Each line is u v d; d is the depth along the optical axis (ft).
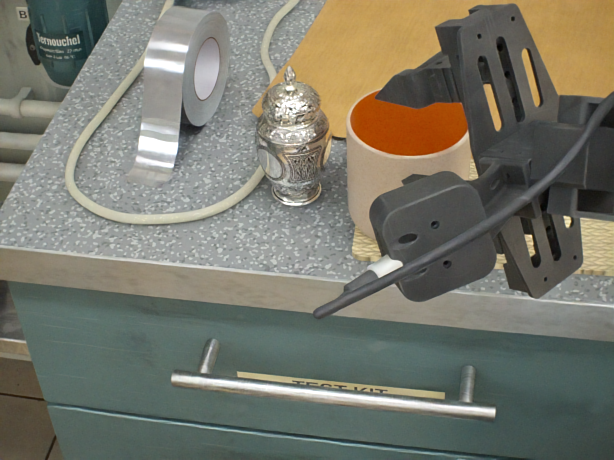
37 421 5.713
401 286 1.603
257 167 2.610
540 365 2.405
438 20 3.048
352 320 2.414
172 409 2.747
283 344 2.507
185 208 2.508
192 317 2.502
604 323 2.259
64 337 2.636
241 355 2.559
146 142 2.625
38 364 2.727
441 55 1.940
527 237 2.368
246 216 2.478
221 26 2.713
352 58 2.930
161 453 2.886
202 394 2.684
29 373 5.971
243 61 2.959
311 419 2.673
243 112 2.781
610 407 2.457
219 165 2.622
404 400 2.372
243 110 2.787
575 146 1.532
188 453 2.863
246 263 2.363
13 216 2.511
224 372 2.612
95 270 2.427
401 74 1.863
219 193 2.543
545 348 2.366
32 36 4.117
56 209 2.524
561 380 2.425
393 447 2.702
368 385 2.548
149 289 2.436
